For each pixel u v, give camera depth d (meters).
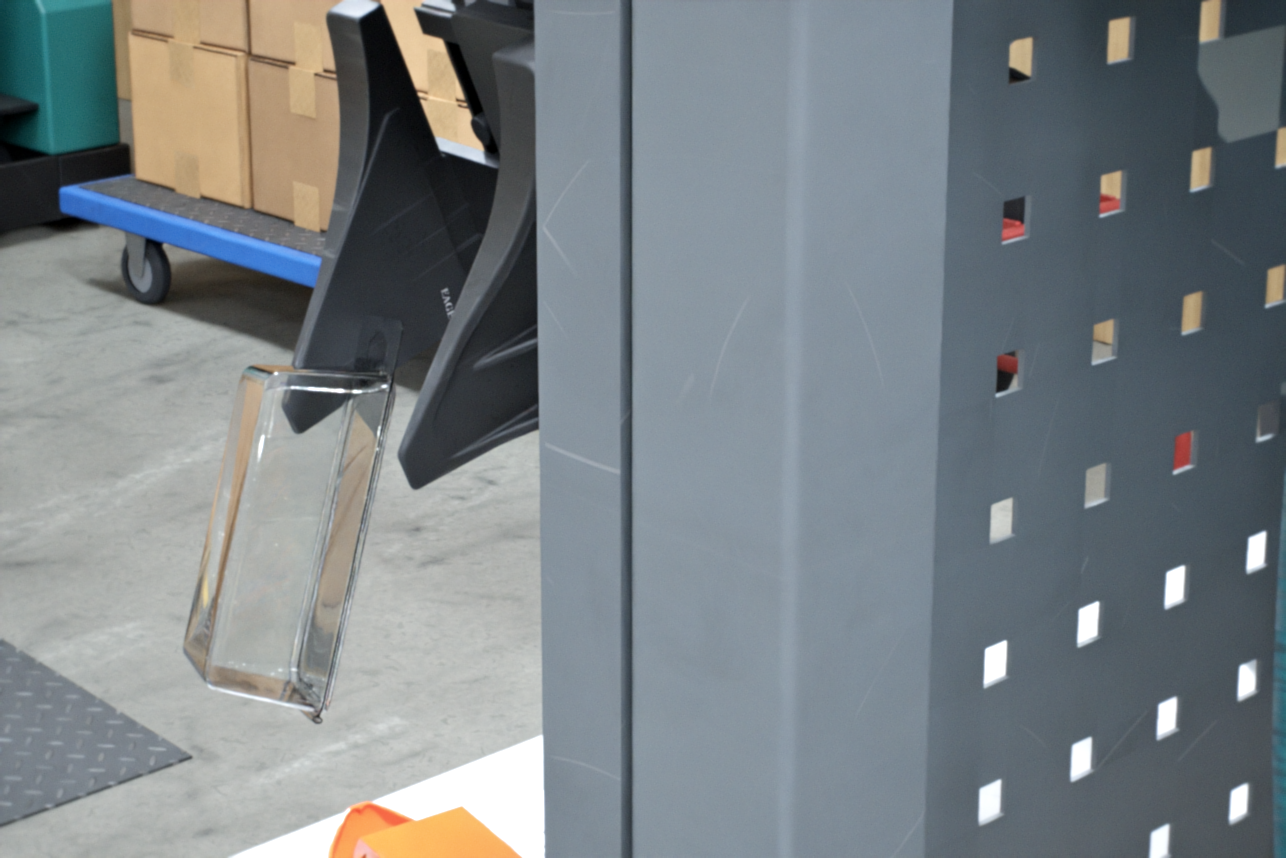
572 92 0.383
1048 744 0.506
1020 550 0.487
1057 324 0.480
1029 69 4.996
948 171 0.451
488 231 0.792
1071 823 0.517
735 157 0.364
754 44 0.357
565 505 0.402
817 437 0.371
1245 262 0.516
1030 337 0.476
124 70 6.922
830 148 0.360
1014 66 5.018
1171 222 0.497
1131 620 0.516
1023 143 0.463
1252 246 0.516
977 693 0.488
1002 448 0.477
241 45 5.003
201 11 5.053
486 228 0.872
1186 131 0.494
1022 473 0.483
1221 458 0.525
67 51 5.617
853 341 0.372
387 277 0.859
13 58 5.665
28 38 5.612
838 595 0.381
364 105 0.845
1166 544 0.518
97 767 3.350
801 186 0.358
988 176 0.459
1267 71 0.507
